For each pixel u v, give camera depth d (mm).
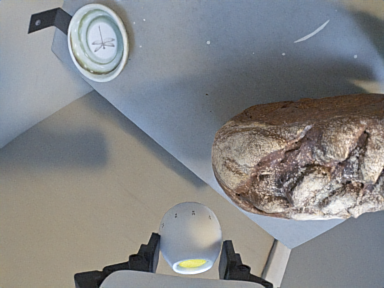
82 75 339
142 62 285
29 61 324
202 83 266
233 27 221
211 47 241
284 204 169
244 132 178
